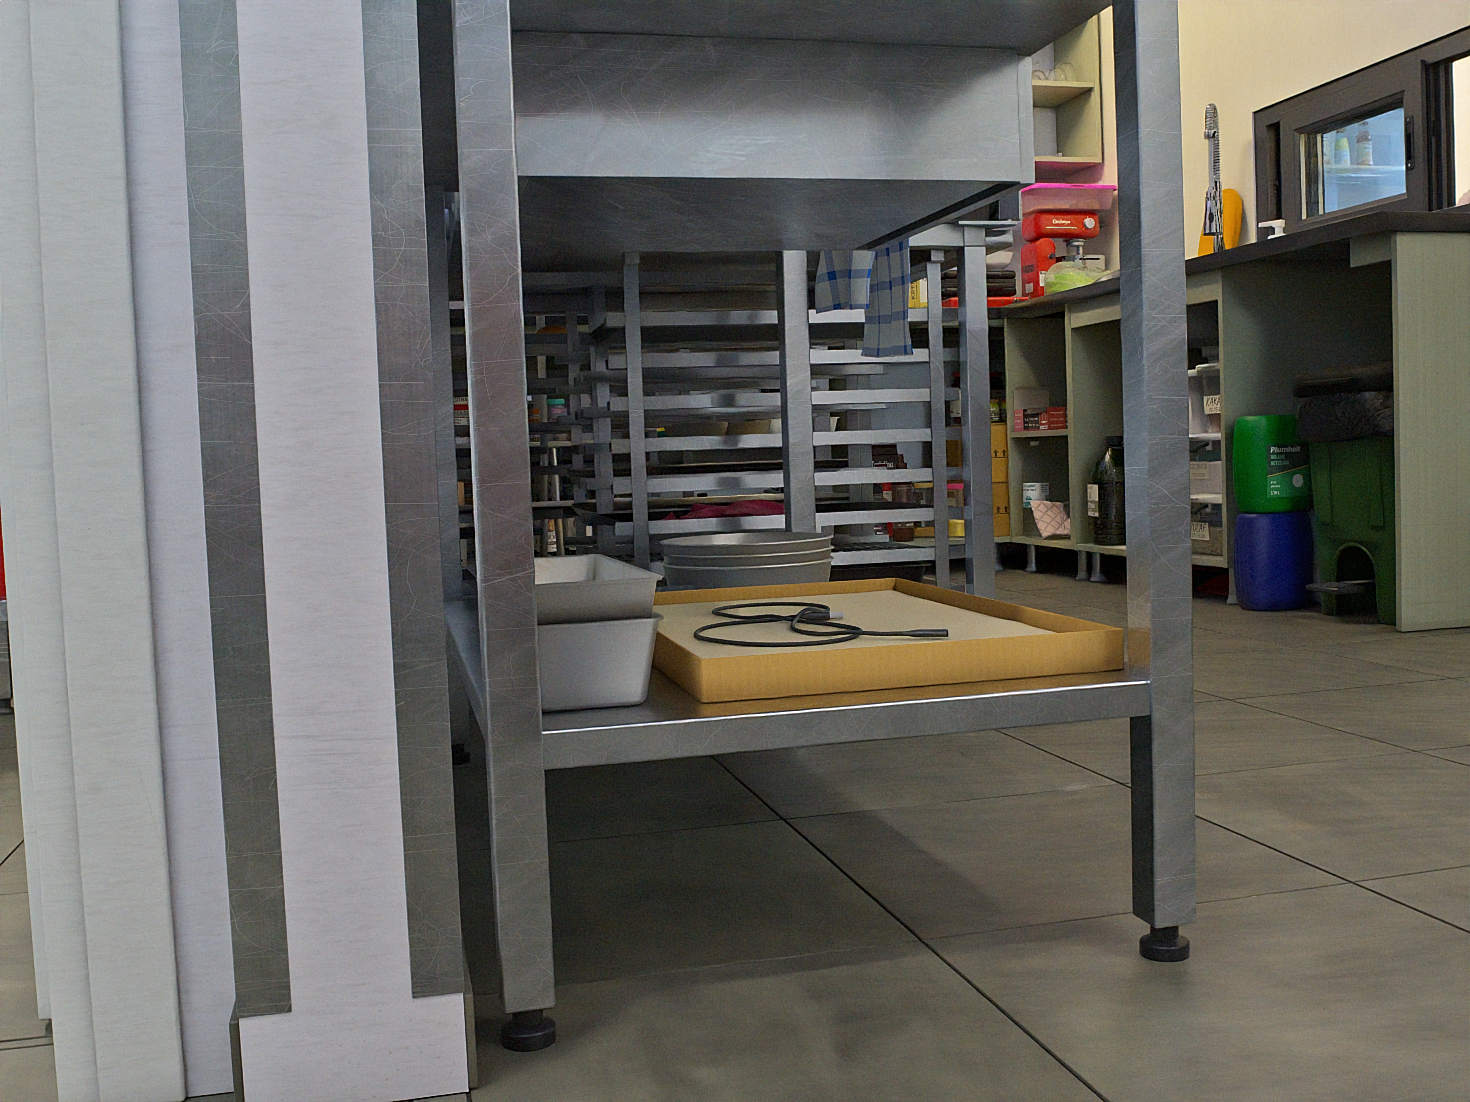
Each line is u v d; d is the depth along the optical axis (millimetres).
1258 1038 1023
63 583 947
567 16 1276
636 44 1339
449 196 2441
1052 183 5541
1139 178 1143
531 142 1320
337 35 934
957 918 1317
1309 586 3280
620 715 1101
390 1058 974
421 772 969
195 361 969
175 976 978
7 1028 1123
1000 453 4857
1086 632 1215
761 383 3368
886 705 1114
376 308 948
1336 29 3937
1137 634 1184
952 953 1226
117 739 960
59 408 941
